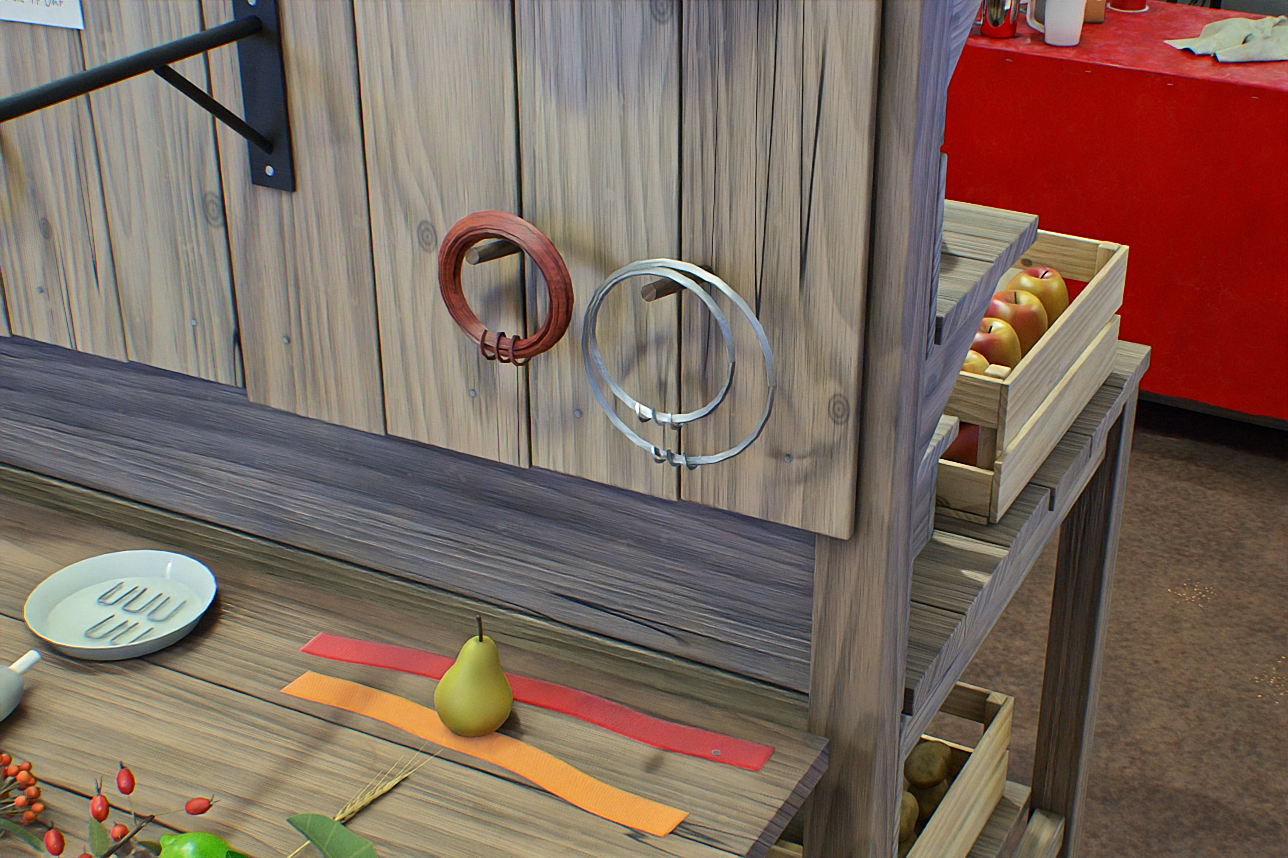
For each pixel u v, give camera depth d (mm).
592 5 1264
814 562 1471
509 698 1398
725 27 1227
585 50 1281
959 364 1499
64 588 1556
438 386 1465
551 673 1479
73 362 1749
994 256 1465
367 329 1473
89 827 1226
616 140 1300
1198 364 3530
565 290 1310
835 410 1314
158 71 1304
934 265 1319
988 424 1703
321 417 1535
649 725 1418
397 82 1360
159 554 1589
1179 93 3342
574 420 1421
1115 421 2094
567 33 1282
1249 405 3505
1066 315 1822
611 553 1558
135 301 1572
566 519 1564
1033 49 3452
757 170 1261
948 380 1480
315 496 1683
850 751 1459
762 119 1243
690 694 1586
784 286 1289
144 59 1282
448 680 1381
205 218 1498
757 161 1258
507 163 1348
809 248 1268
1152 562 3269
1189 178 3393
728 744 1398
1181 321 3501
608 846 1292
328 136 1410
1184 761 2753
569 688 1459
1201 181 3384
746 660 1543
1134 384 2085
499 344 1352
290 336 1513
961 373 1695
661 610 1561
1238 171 3348
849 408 1308
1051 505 1829
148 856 1271
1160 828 2612
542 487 1561
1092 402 1995
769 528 1476
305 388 1529
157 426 1736
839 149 1228
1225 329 3470
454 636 1523
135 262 1553
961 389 1700
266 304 1509
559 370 1407
